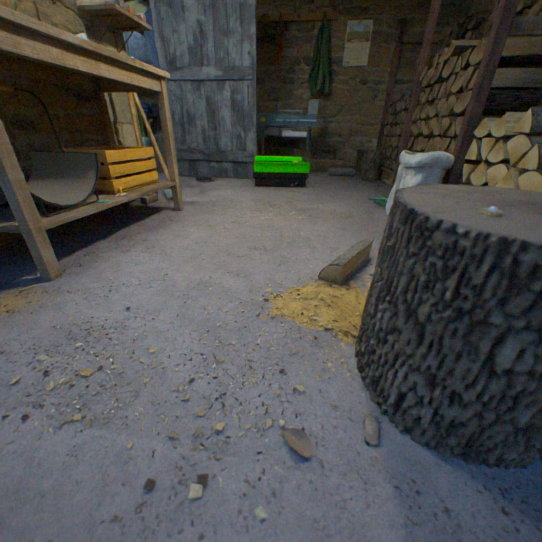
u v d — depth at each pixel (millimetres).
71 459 439
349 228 1553
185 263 1095
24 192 828
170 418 505
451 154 1620
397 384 471
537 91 1384
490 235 310
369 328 551
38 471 422
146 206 1901
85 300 845
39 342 676
